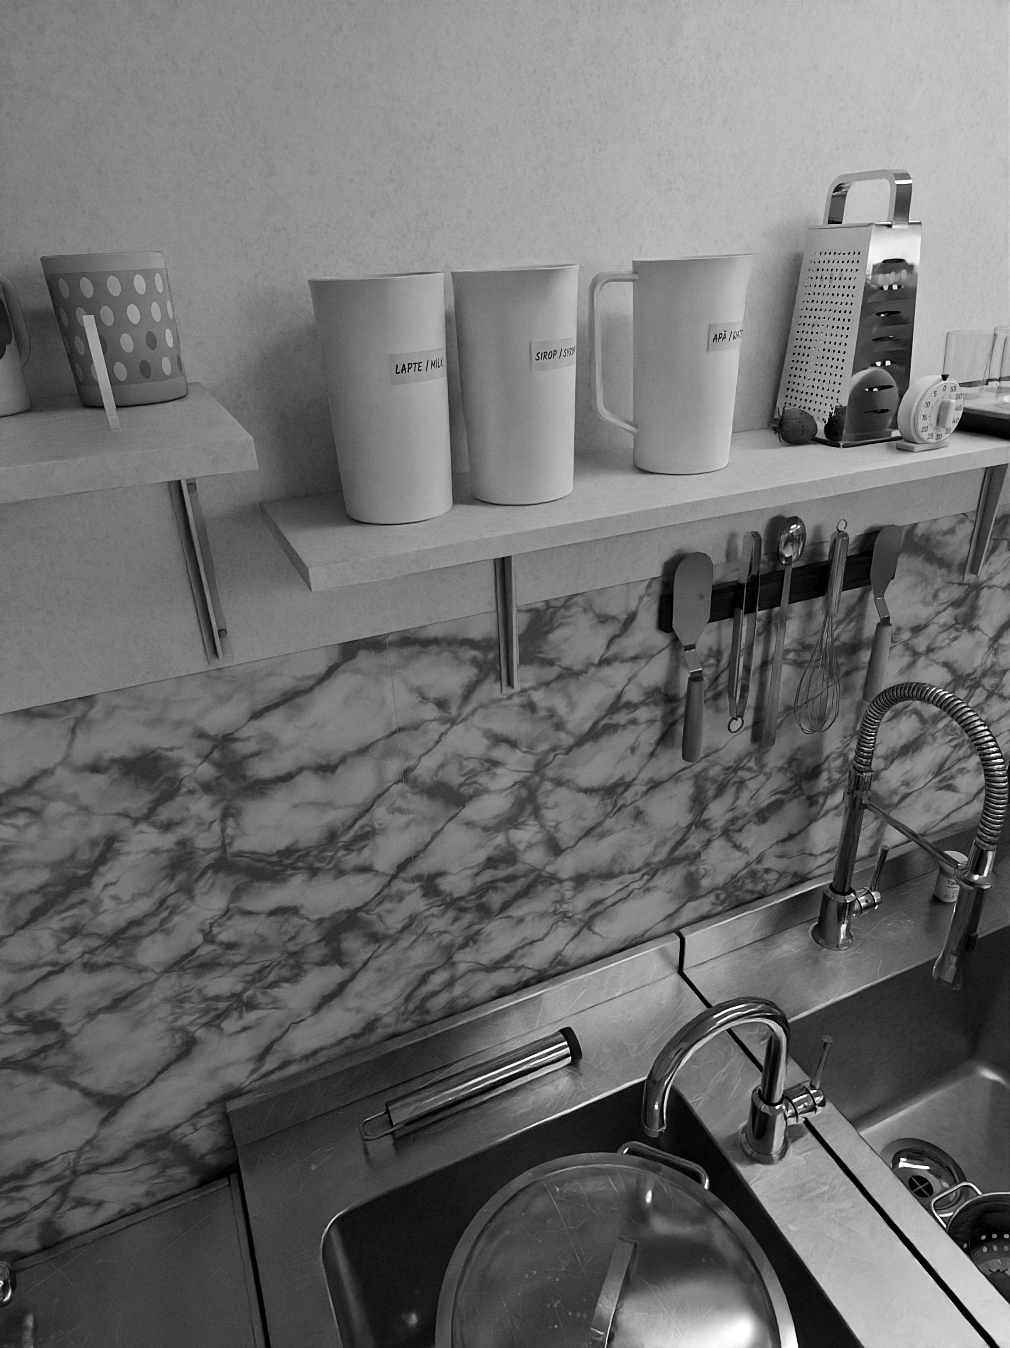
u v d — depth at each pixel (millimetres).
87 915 844
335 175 675
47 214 612
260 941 942
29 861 797
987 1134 1308
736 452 842
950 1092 1374
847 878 1215
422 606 859
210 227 655
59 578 712
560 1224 792
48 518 690
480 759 964
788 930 1297
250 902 916
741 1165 974
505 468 690
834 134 835
